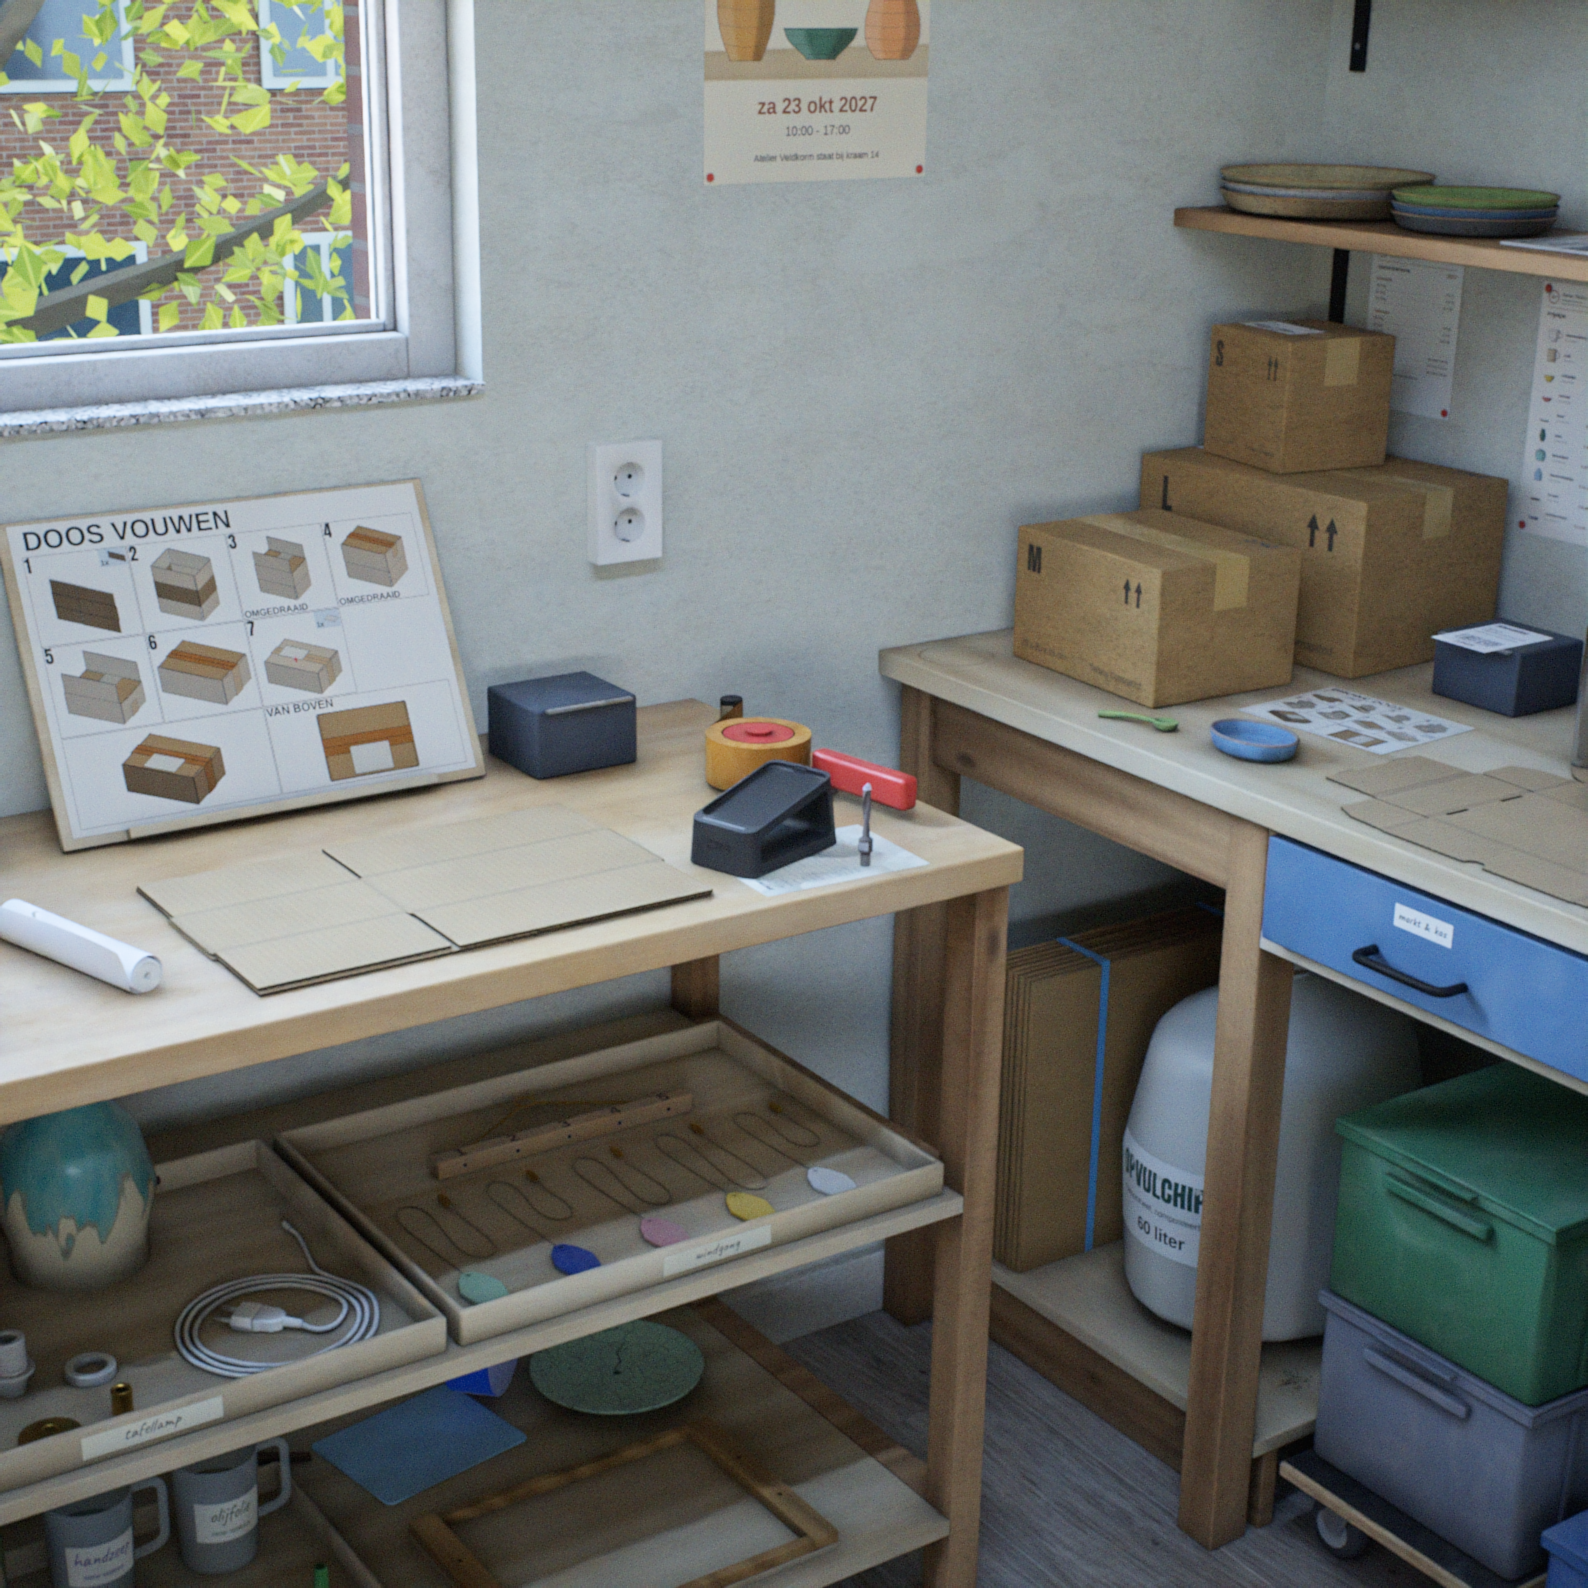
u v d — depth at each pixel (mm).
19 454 2329
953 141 2831
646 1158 2539
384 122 2528
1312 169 3088
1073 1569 2742
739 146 2673
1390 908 2349
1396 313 3094
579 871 2270
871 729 3002
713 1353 2910
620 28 2556
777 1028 3049
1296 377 2920
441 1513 2567
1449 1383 2554
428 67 2509
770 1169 2520
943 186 2840
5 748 2400
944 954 3072
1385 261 3094
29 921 2062
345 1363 2134
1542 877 2248
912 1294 3206
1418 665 2937
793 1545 2524
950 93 2810
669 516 2755
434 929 2136
